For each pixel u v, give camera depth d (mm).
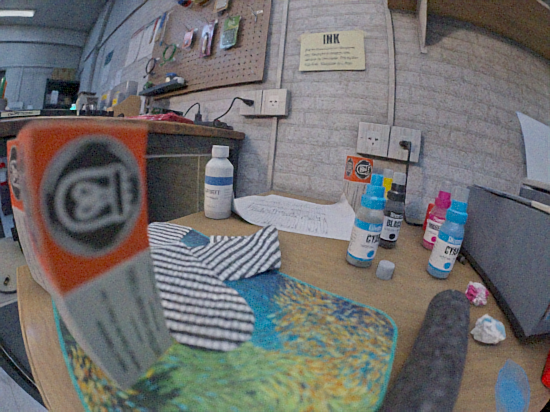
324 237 322
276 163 656
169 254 203
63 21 1351
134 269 78
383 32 423
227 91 707
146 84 857
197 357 100
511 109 267
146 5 958
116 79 1202
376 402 66
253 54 609
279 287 187
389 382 80
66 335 74
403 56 414
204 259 213
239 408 69
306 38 533
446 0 235
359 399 71
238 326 129
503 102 280
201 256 219
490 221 181
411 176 468
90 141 53
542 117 191
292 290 183
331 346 117
